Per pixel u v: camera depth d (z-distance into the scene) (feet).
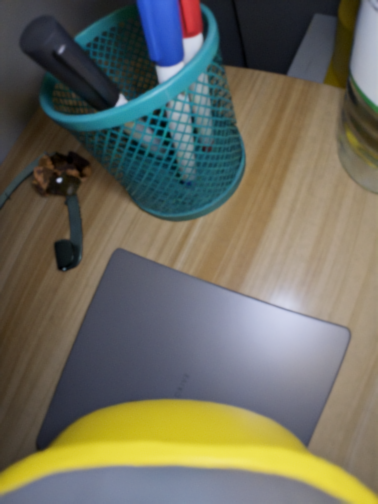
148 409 0.196
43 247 0.670
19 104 0.900
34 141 0.852
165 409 0.194
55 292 0.610
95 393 0.448
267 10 1.838
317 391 0.347
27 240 0.697
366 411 0.341
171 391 0.415
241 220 0.541
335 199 0.496
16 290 0.649
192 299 0.467
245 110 0.637
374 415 0.335
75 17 0.935
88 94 0.276
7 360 0.581
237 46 2.259
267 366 0.388
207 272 0.524
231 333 0.426
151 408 0.198
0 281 0.678
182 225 0.576
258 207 0.540
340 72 0.790
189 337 0.443
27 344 0.581
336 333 0.373
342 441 0.336
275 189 0.543
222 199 0.543
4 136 0.895
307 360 0.372
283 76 0.643
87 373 0.468
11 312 0.629
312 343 0.380
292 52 2.110
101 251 0.612
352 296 0.423
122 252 0.541
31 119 0.913
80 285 0.596
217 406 0.210
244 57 2.570
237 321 0.431
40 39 0.183
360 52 0.289
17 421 0.510
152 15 0.228
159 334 0.460
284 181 0.543
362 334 0.392
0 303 0.651
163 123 0.676
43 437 0.436
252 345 0.409
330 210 0.492
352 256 0.448
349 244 0.458
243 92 0.660
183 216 0.550
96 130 0.321
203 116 0.360
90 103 0.300
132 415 0.184
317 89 0.599
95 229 0.639
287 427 0.338
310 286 0.455
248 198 0.554
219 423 0.172
